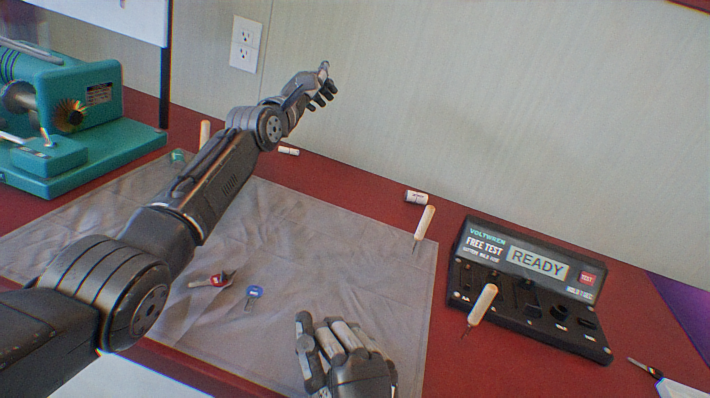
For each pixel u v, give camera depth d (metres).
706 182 0.812
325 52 0.889
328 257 0.657
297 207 0.761
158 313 0.388
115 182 0.681
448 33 0.812
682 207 0.844
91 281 0.333
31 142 0.611
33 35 1.027
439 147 0.919
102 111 0.764
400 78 0.874
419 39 0.831
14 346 0.249
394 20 0.827
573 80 0.793
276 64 0.929
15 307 0.277
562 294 0.699
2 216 0.549
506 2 0.764
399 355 0.521
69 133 0.714
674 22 0.713
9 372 0.246
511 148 0.880
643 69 0.756
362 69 0.886
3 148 0.632
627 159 0.831
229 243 0.623
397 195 0.914
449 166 0.932
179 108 1.016
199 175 0.468
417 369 0.510
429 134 0.911
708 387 0.624
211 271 0.562
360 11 0.835
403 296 0.622
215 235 0.630
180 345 0.453
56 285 0.330
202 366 0.439
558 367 0.578
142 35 0.736
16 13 0.968
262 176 0.830
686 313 0.796
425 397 0.478
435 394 0.486
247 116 0.549
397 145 0.941
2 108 0.736
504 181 0.915
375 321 0.562
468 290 0.639
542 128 0.846
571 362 0.594
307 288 0.583
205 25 0.930
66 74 0.665
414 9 0.809
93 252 0.349
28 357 0.258
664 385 0.575
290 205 0.761
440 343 0.559
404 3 0.808
